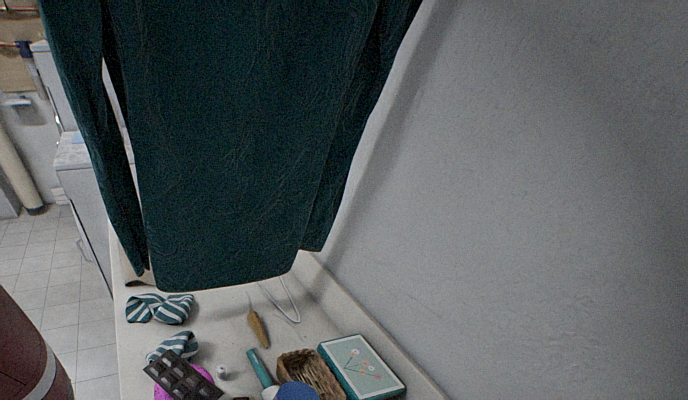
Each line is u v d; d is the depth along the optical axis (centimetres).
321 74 33.7
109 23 27.6
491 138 31.1
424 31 35.1
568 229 27.1
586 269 26.5
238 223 48.8
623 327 25.2
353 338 55.7
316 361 53.3
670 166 21.2
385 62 34.3
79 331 190.5
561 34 24.8
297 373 55.5
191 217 46.8
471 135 32.8
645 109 21.7
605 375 26.9
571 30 24.2
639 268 23.6
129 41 27.7
